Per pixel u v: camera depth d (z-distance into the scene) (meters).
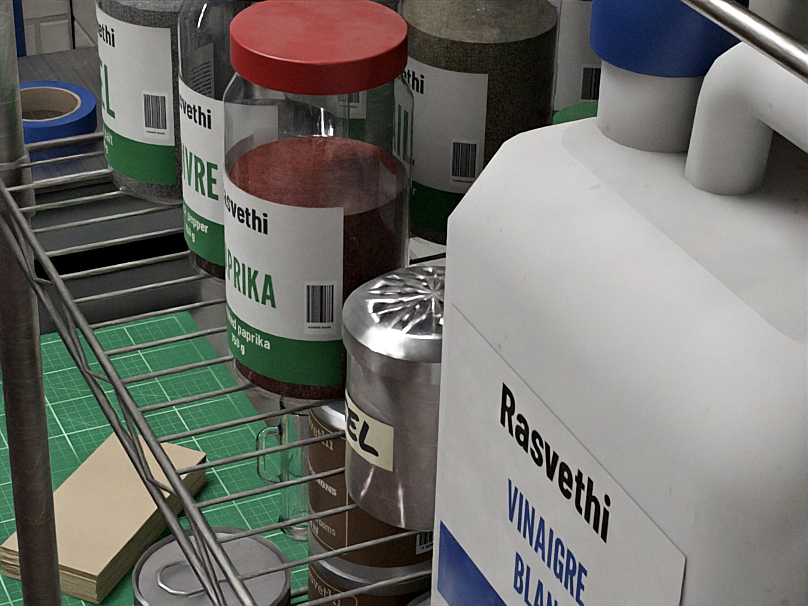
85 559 1.447
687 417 0.493
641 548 0.518
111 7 0.991
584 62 1.044
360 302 0.771
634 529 0.519
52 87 1.950
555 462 0.557
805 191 0.559
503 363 0.576
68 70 2.049
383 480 0.783
